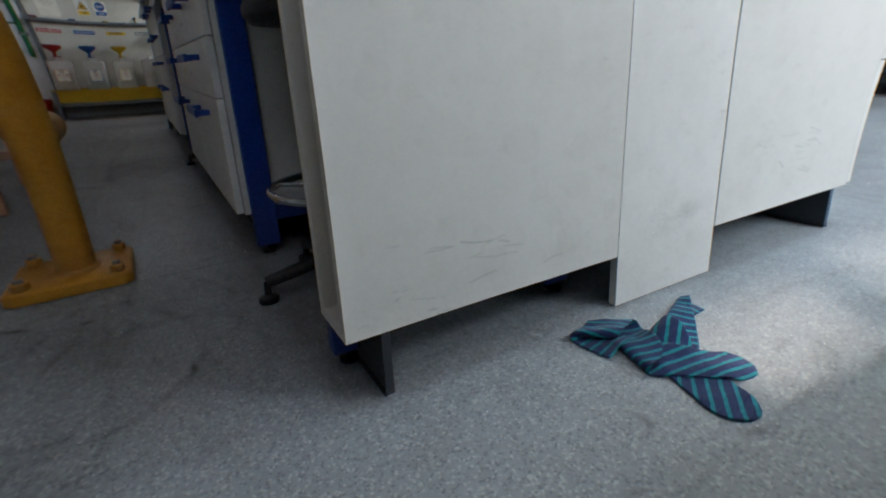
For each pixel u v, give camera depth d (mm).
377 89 668
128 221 1783
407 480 641
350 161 673
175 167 2695
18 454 741
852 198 1649
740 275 1152
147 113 5955
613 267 1020
